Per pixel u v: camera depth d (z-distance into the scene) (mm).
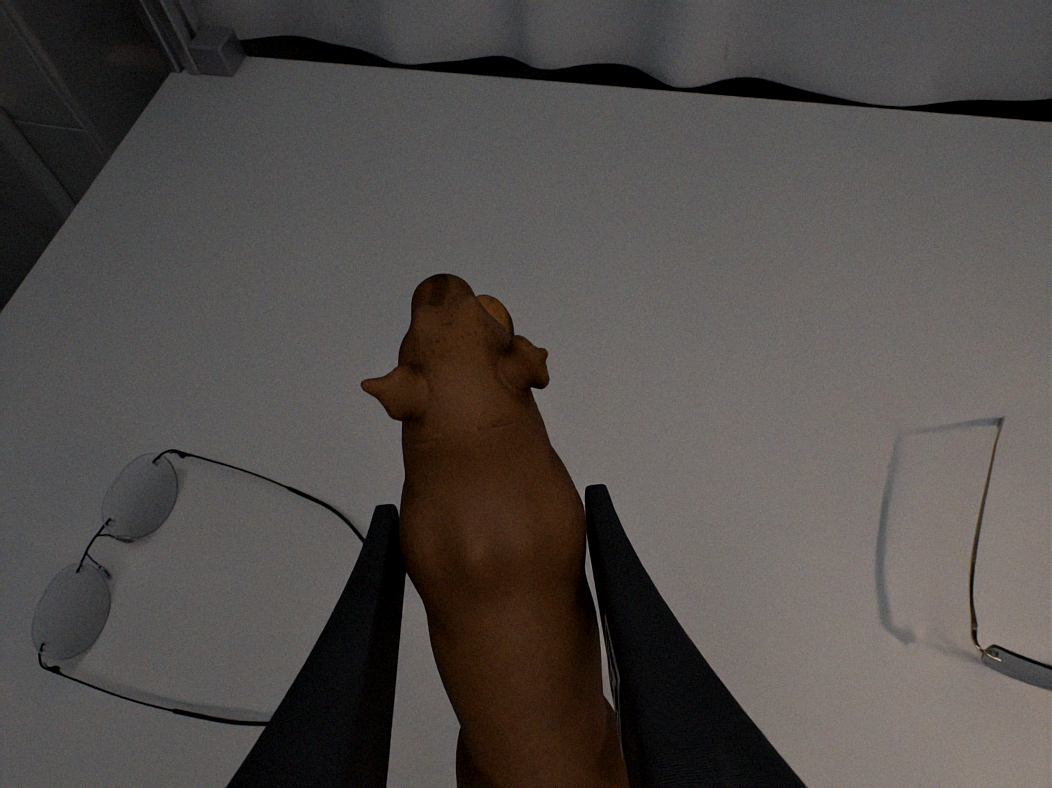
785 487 451
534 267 551
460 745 138
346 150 632
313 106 663
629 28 614
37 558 486
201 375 540
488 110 635
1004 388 465
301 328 549
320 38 704
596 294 533
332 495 483
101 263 603
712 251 539
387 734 118
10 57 860
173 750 421
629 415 486
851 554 428
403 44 660
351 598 124
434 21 642
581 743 127
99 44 907
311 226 596
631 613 116
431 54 666
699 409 482
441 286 133
